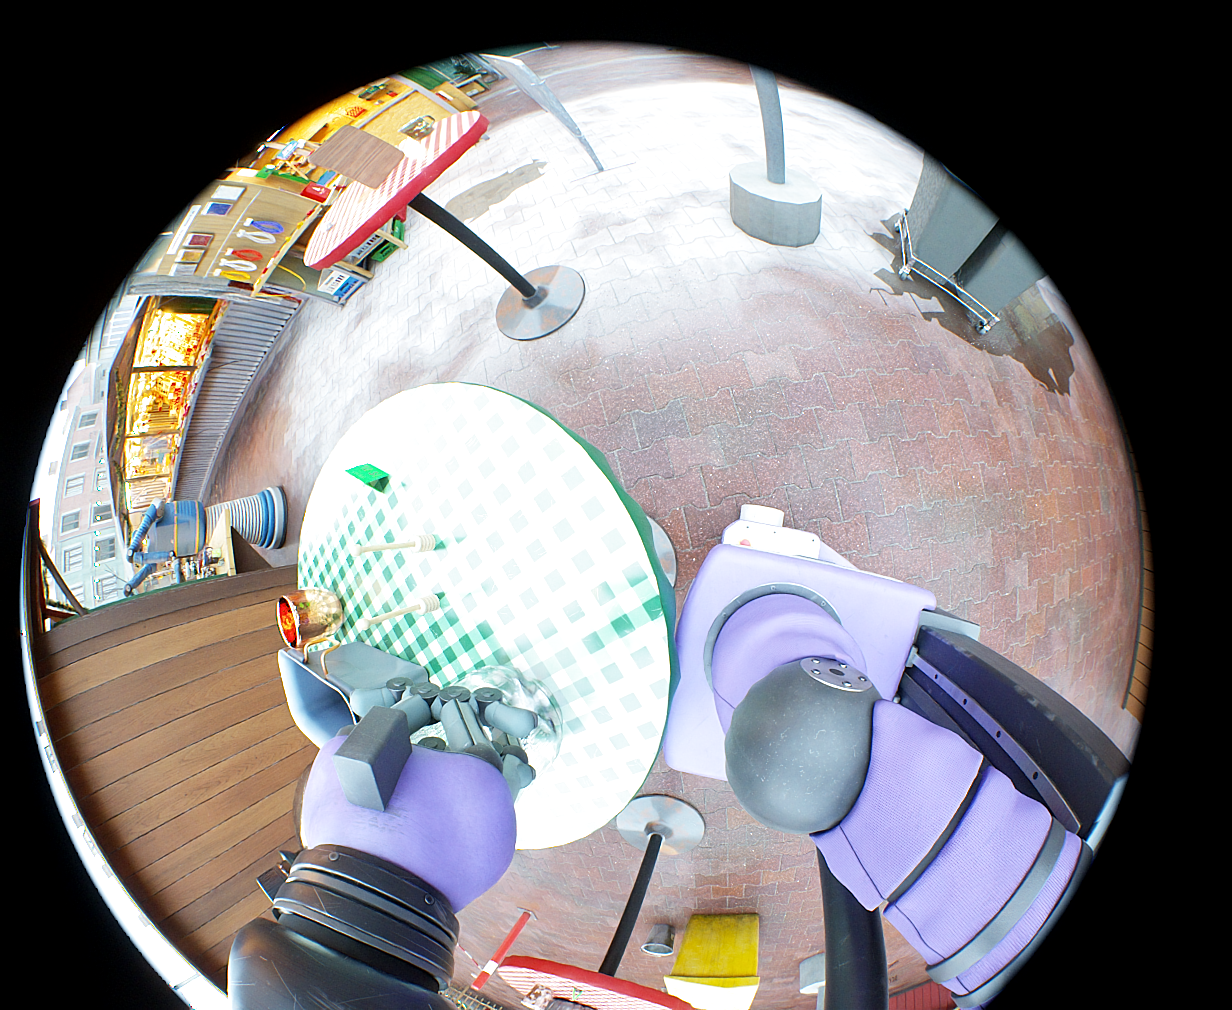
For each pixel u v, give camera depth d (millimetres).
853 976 89
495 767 125
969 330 519
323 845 71
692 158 702
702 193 808
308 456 2080
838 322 846
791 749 151
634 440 1273
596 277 1138
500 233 1202
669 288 1056
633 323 1152
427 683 178
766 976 1606
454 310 1406
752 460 1137
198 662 815
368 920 51
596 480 306
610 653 335
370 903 56
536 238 1156
